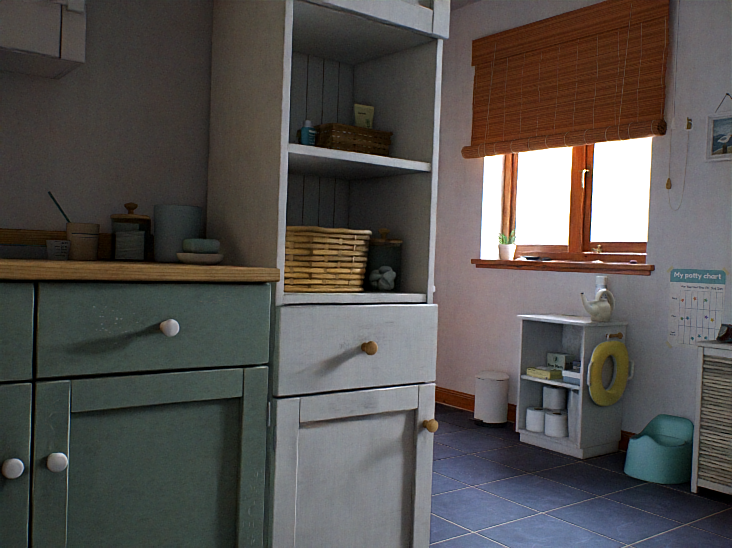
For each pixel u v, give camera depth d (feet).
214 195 5.151
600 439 11.018
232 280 4.044
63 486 3.572
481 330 13.847
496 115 13.453
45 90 4.626
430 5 5.080
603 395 10.767
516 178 14.015
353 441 4.825
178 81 5.156
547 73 12.545
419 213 5.299
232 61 4.960
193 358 3.958
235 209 4.893
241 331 4.128
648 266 10.981
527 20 13.067
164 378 3.865
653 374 11.017
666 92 10.918
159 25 5.057
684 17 10.710
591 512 8.482
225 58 5.045
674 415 10.741
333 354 4.662
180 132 5.180
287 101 4.454
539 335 11.883
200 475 4.043
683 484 9.710
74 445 3.624
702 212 10.450
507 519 8.150
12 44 3.978
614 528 7.991
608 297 11.181
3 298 3.375
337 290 4.906
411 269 5.360
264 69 4.607
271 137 4.524
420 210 5.290
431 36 5.128
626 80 11.318
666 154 10.903
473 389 13.990
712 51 10.369
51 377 3.523
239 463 4.170
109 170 4.889
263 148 4.602
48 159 4.653
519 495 9.005
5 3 3.949
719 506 8.863
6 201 4.515
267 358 4.238
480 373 12.799
